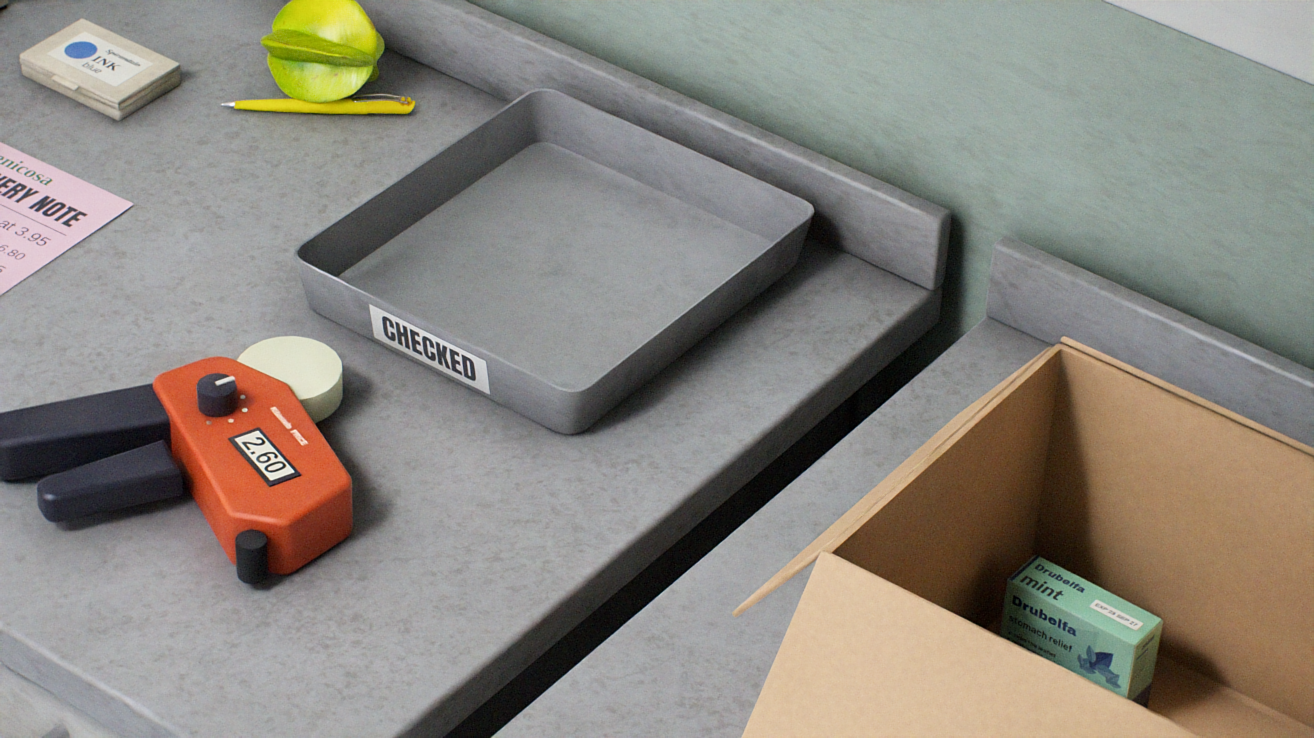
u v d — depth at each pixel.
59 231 2.326
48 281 2.282
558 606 2.049
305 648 2.004
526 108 2.410
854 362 2.255
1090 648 1.951
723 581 2.069
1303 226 2.135
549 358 2.233
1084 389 1.957
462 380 2.202
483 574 2.064
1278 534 1.920
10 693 2.099
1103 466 1.977
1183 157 2.167
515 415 2.189
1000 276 2.269
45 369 2.205
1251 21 2.085
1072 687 1.725
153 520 2.090
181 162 2.401
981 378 2.241
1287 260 2.155
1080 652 1.957
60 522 2.085
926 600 1.768
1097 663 1.953
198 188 2.376
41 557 2.058
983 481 1.937
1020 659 1.739
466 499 2.120
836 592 1.789
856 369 2.262
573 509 2.117
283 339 2.187
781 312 2.289
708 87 2.392
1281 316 2.180
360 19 2.444
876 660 1.776
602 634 2.183
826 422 2.333
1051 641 1.968
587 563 2.077
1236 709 1.990
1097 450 1.973
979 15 2.213
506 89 2.472
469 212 2.361
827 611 1.791
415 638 2.016
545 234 2.344
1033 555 2.046
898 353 2.307
